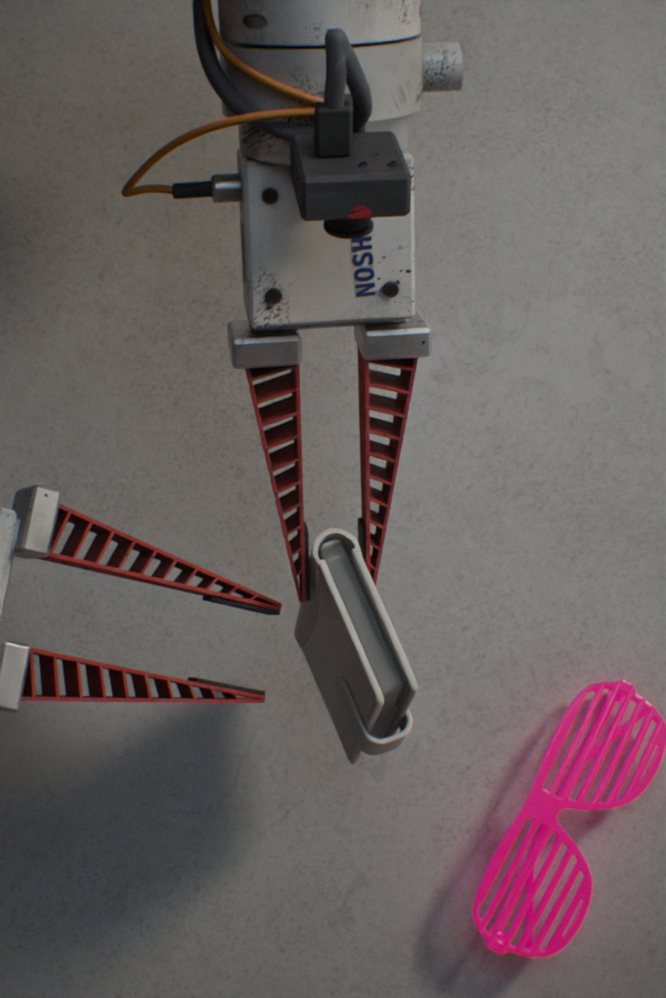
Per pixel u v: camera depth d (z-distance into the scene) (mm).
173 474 781
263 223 568
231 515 779
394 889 764
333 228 516
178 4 802
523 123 797
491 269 790
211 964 760
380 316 588
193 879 764
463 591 776
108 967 760
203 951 761
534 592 776
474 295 789
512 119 797
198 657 773
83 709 771
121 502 779
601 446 783
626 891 764
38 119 796
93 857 764
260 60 533
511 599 776
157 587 776
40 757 769
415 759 769
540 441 783
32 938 761
